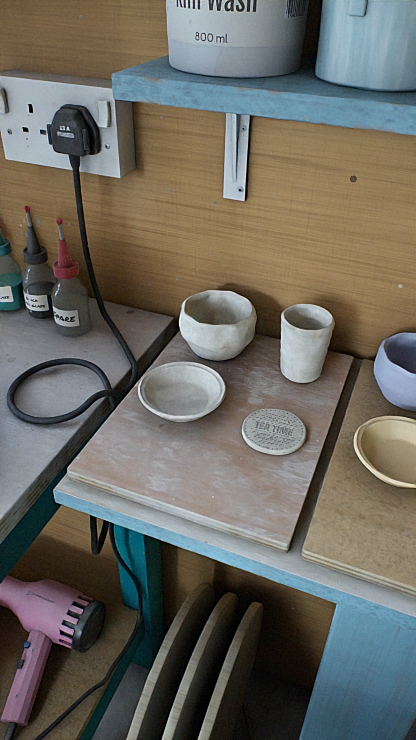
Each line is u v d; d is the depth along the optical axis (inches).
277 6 15.65
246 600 40.60
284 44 16.41
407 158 20.64
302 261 24.43
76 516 42.92
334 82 16.00
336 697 20.93
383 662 18.60
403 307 23.87
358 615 17.71
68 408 22.79
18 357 25.44
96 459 19.97
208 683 35.87
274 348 25.59
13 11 23.09
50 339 26.62
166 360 24.70
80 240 28.28
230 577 39.75
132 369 24.68
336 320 25.40
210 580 40.91
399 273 23.13
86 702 35.62
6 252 26.99
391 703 19.77
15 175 27.57
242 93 15.69
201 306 25.43
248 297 26.46
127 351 25.40
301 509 18.46
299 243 24.03
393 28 14.52
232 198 23.77
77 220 27.67
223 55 16.20
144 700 30.30
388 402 22.76
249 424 21.22
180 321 24.27
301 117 15.47
